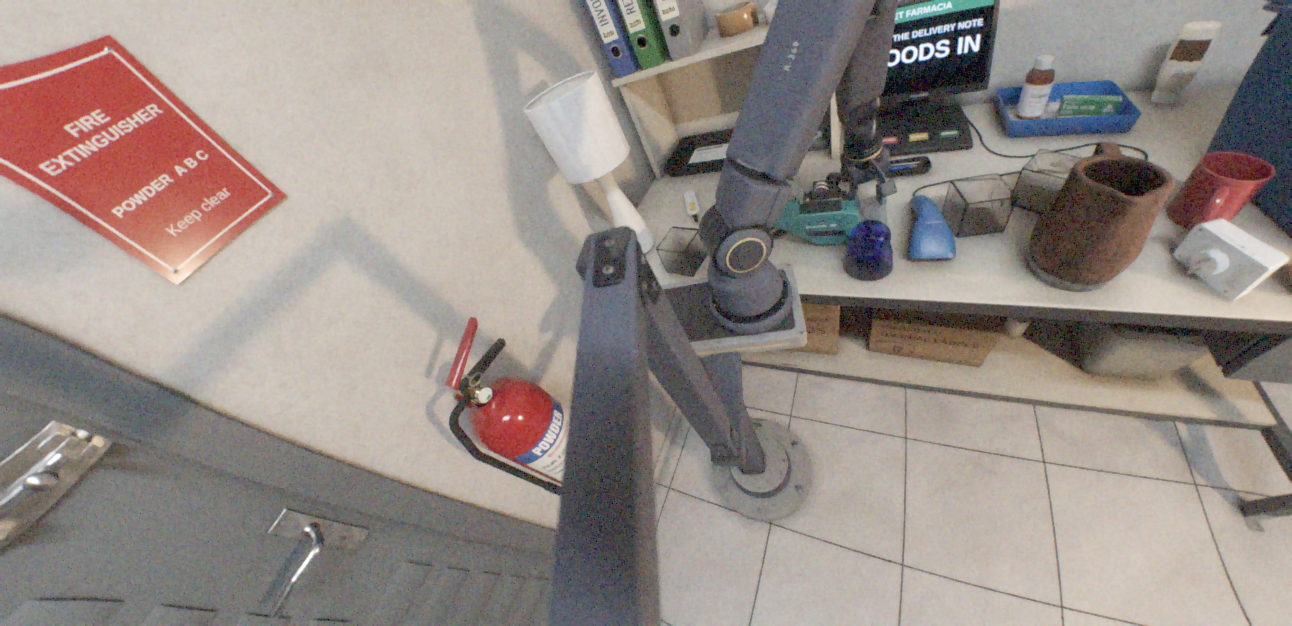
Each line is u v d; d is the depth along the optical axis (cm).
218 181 35.5
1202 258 37.5
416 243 56.8
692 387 29.7
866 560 99.7
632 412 12.8
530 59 73.7
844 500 112.2
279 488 41.3
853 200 66.8
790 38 31.2
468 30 61.0
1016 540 88.4
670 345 25.1
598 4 77.6
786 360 130.6
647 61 84.5
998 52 73.0
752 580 107.1
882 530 103.0
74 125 25.4
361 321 50.5
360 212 49.4
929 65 72.0
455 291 63.4
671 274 81.4
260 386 40.4
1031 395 93.1
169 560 37.7
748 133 36.9
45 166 24.2
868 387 132.9
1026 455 99.8
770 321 49.9
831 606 95.7
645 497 11.3
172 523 38.3
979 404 114.3
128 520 34.6
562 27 80.7
